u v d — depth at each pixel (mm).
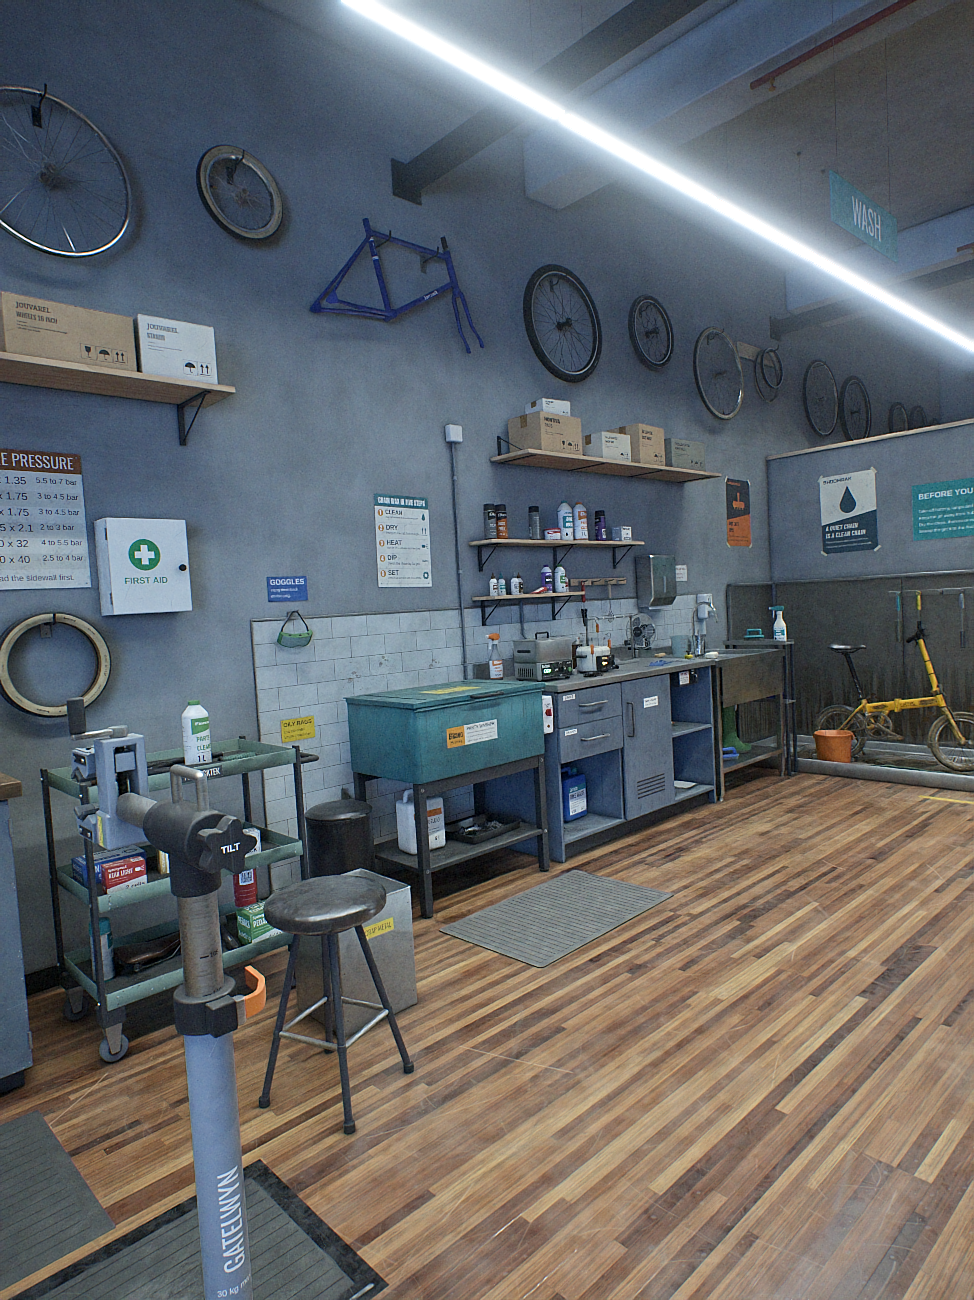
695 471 5373
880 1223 1658
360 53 3871
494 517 4332
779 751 5556
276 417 3590
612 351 5241
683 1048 2335
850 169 5221
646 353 5497
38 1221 1792
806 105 4497
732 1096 2101
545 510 4804
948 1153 1848
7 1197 1874
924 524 5816
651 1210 1728
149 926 3214
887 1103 2037
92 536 3063
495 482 4520
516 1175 1857
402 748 3422
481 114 3595
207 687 3375
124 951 2642
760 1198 1744
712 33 3757
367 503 3927
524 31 3785
